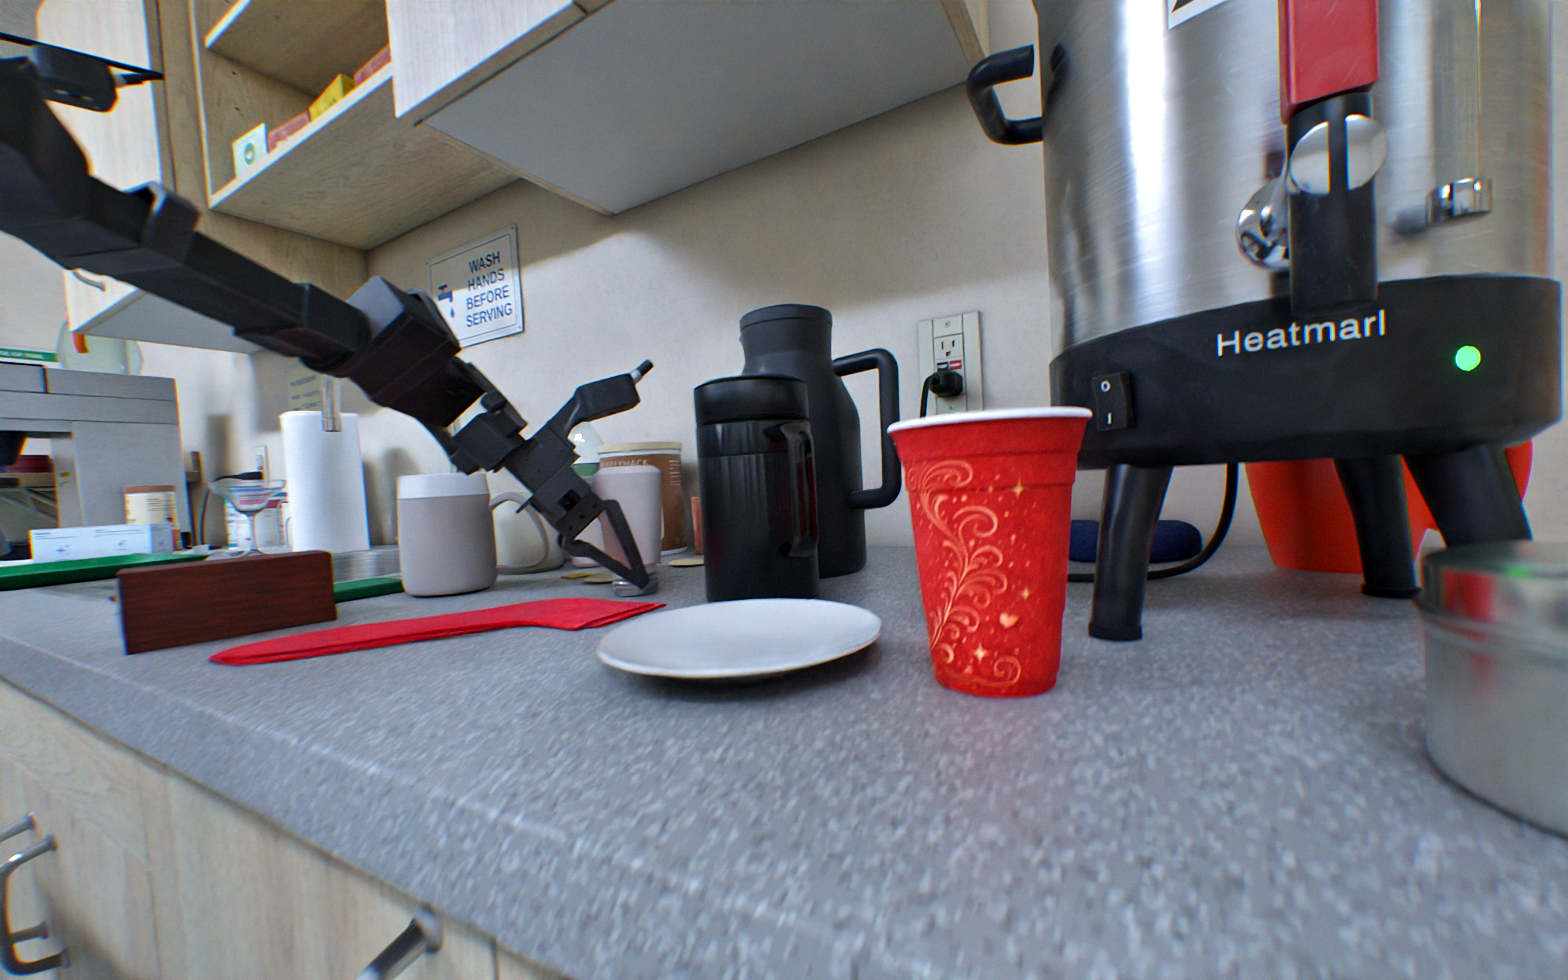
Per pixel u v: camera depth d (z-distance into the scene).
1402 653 0.260
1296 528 0.442
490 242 1.103
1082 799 0.162
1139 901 0.124
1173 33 0.264
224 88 1.105
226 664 0.365
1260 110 0.246
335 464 1.193
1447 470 0.246
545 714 0.250
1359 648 0.269
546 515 0.454
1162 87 0.269
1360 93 0.187
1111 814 0.155
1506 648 0.140
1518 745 0.139
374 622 0.468
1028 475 0.222
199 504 1.903
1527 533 0.235
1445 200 0.215
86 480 1.480
